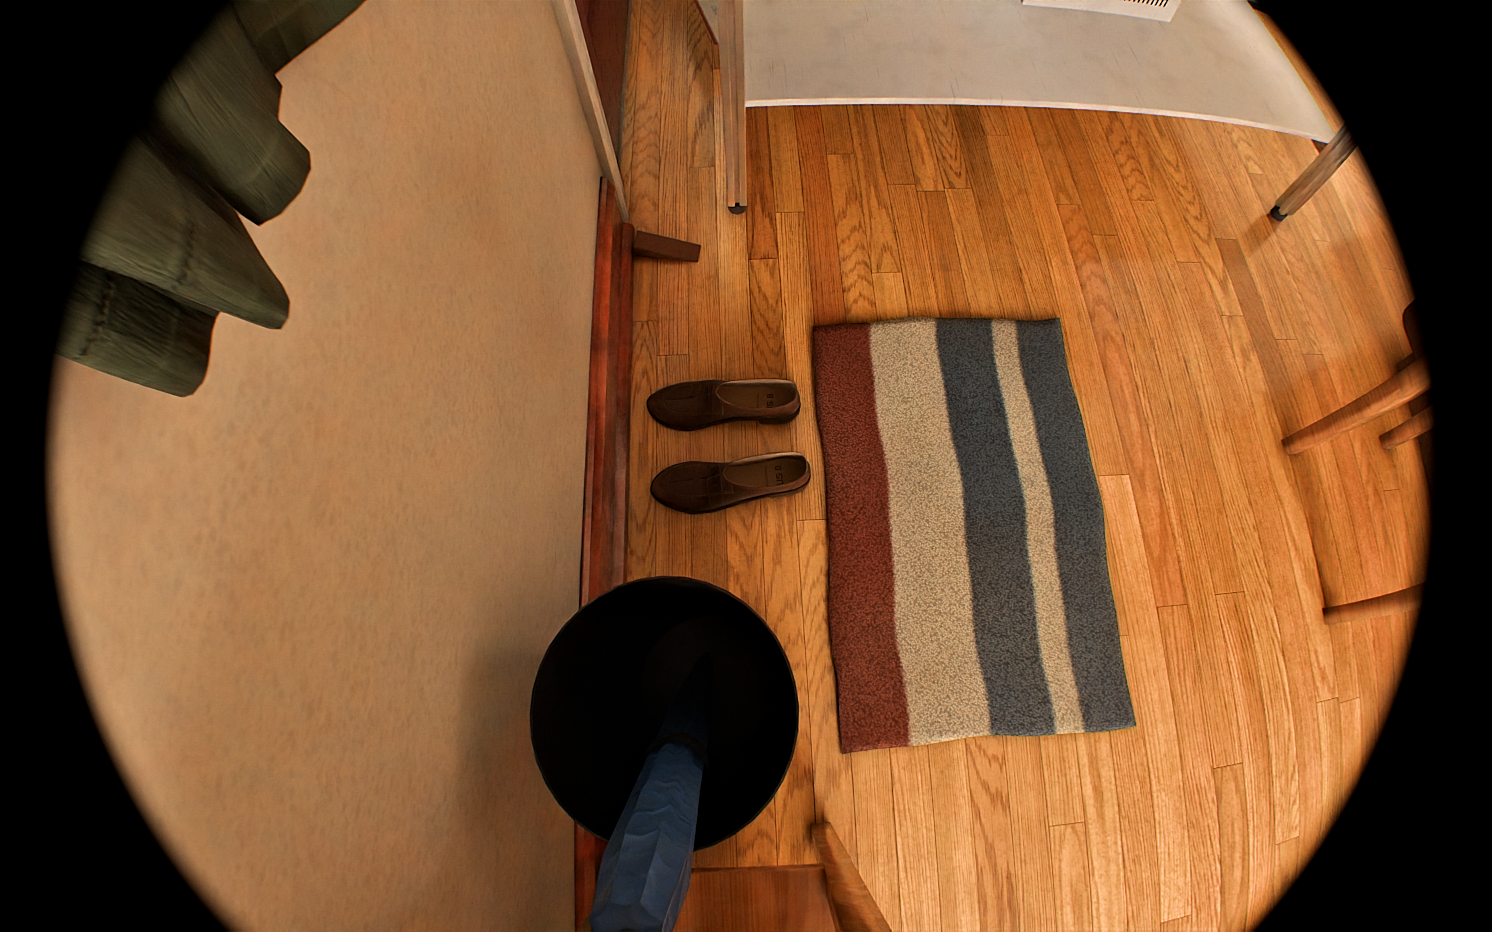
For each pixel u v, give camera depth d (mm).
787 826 827
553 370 725
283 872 244
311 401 300
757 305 1091
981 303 1084
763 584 935
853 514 956
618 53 1216
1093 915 771
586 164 917
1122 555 935
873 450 991
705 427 1016
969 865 803
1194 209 1151
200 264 140
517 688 566
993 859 804
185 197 139
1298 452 973
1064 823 815
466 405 489
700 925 621
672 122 1237
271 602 264
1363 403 800
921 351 1044
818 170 1187
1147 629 898
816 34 997
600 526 847
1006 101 944
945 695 867
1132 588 918
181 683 206
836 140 1212
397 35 372
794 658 900
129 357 146
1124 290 1089
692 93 1263
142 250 120
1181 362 1041
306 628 287
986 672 879
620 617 581
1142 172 1182
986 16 1013
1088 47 989
